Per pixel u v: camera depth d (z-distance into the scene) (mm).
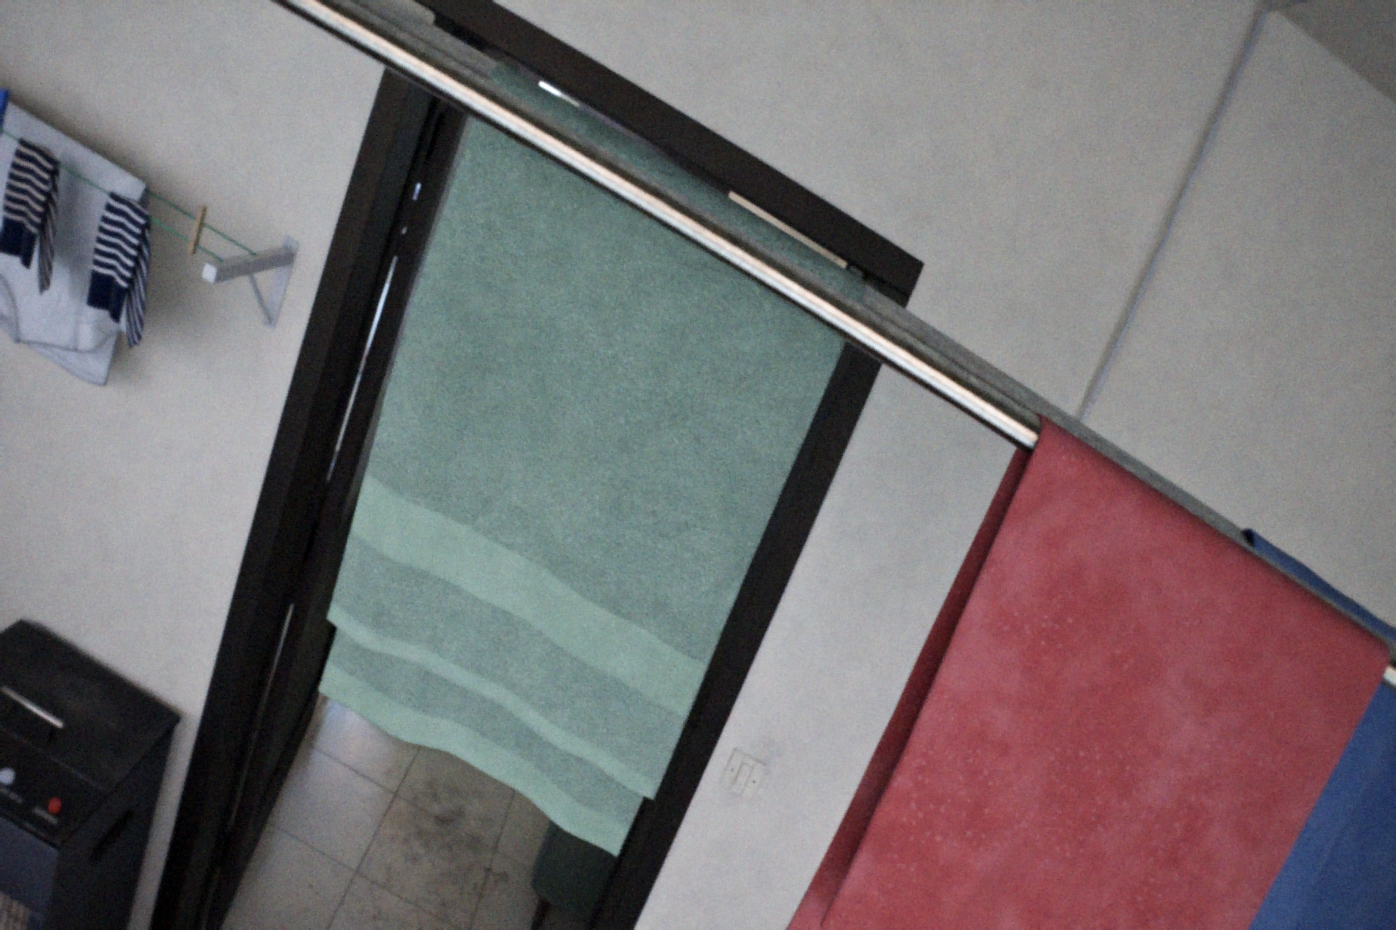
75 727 1823
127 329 1594
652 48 1724
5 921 1708
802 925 535
